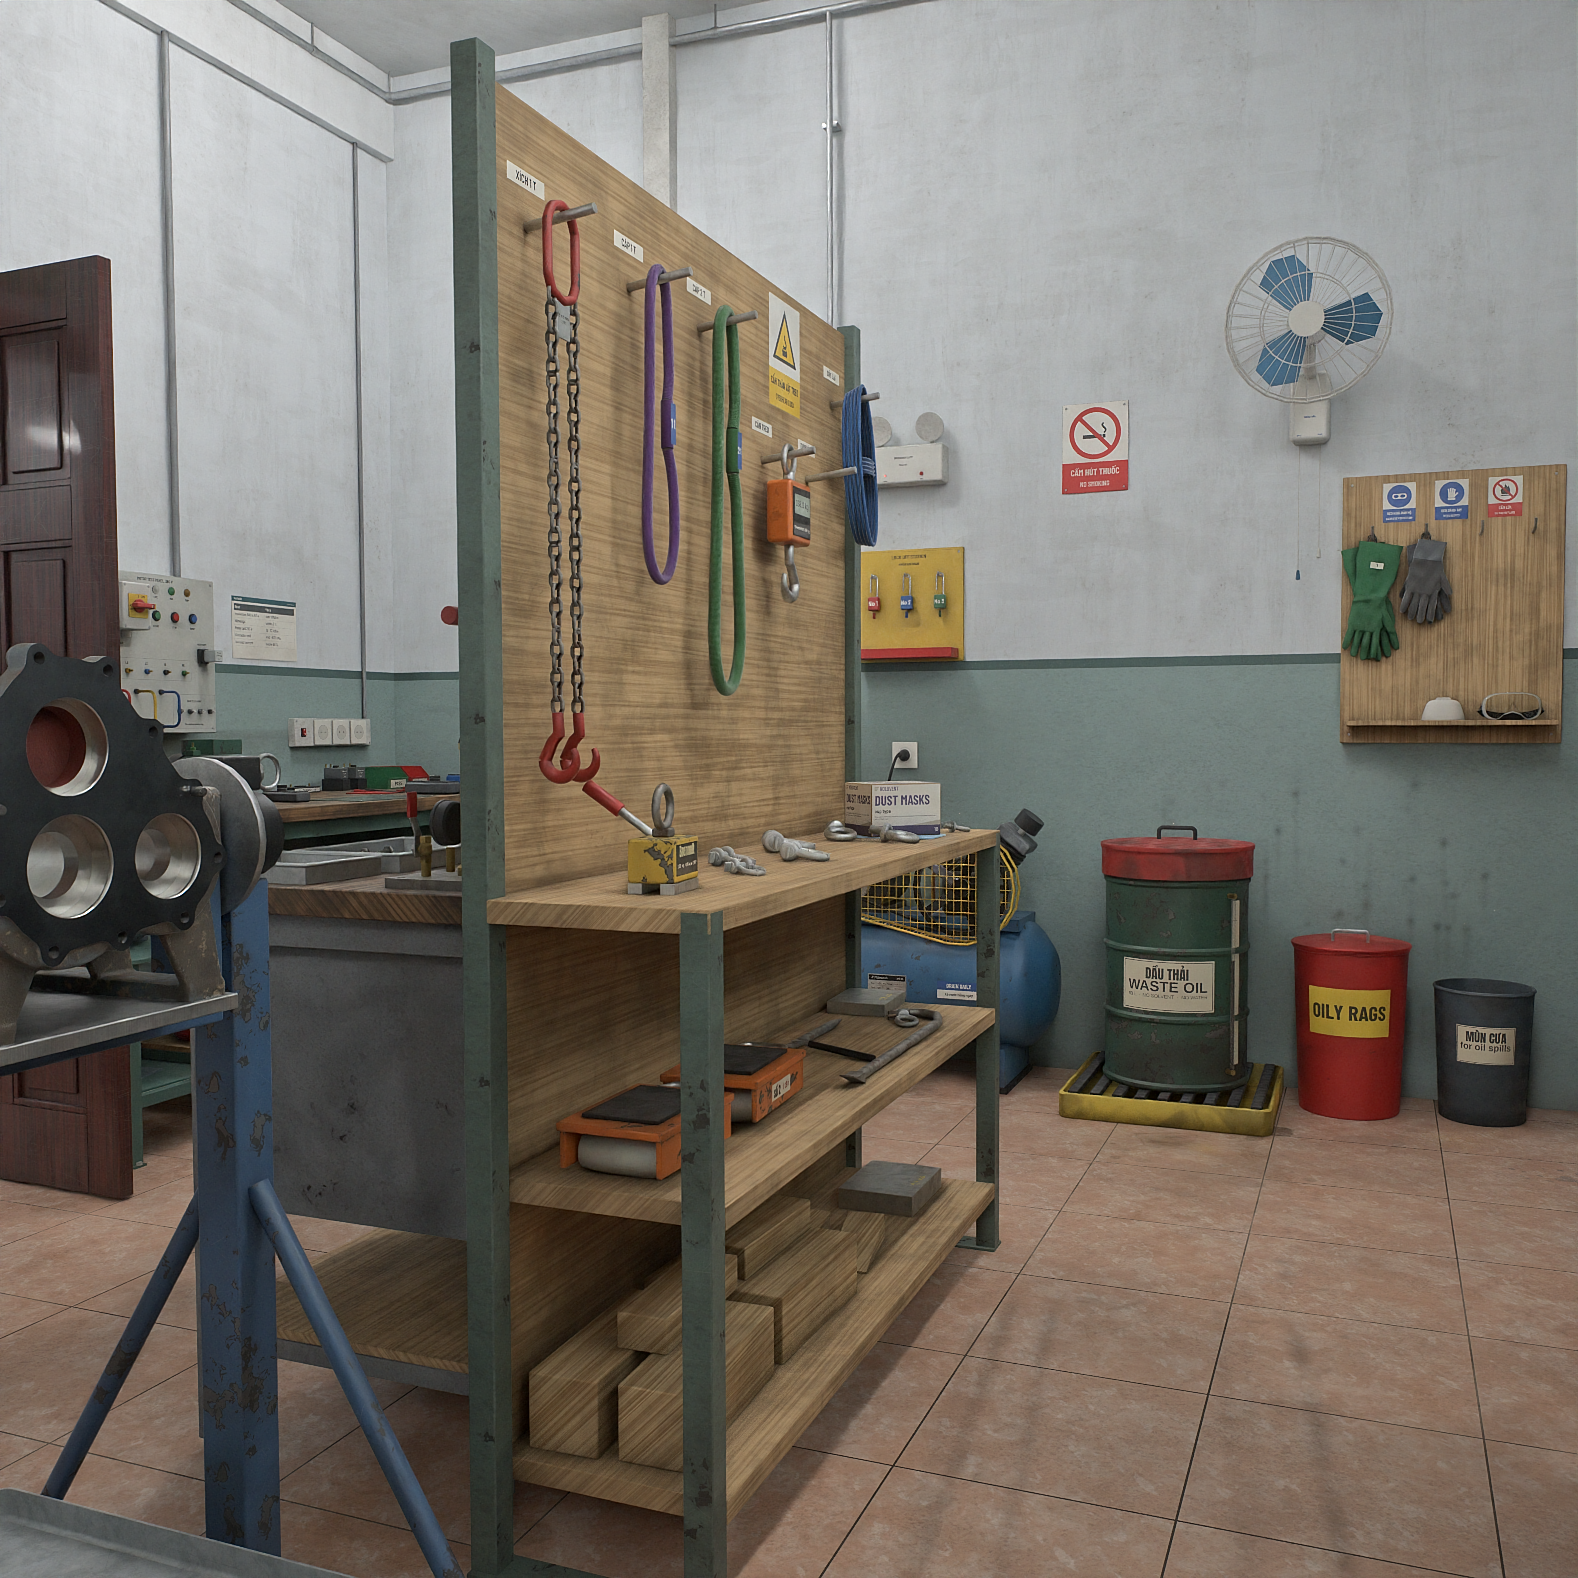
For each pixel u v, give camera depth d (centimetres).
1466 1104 391.4
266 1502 169.3
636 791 220.0
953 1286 279.7
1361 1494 203.5
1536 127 397.9
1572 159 395.0
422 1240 248.7
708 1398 171.4
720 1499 173.7
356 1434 221.9
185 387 448.5
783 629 273.3
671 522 219.1
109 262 324.5
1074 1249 299.3
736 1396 196.4
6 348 336.0
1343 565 419.2
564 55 507.5
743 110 483.6
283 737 490.7
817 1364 213.5
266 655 482.4
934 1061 255.8
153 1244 304.1
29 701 124.7
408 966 205.5
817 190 475.3
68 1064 336.7
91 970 148.5
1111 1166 355.6
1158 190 435.5
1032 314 451.0
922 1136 382.3
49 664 126.5
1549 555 399.6
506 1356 184.9
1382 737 417.3
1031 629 455.4
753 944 262.2
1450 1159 360.4
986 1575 184.4
